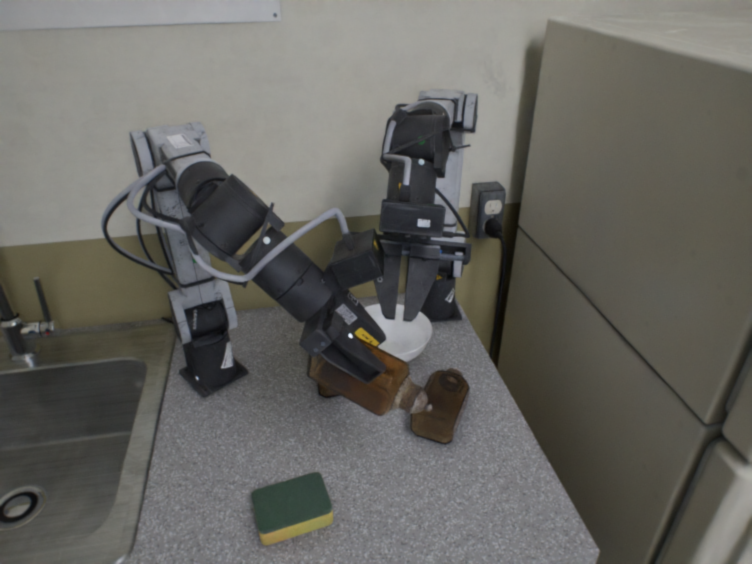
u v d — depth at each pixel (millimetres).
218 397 918
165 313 1109
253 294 1122
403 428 855
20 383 992
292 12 869
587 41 777
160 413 887
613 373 797
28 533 897
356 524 715
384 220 563
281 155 984
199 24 855
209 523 718
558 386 971
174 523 719
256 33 875
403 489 759
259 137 961
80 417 1047
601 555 883
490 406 893
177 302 850
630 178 713
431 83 964
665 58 628
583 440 903
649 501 743
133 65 868
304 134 972
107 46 849
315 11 874
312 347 527
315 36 893
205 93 908
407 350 1011
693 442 647
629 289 739
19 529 903
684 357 647
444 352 1012
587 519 916
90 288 1053
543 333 1008
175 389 936
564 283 912
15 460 1025
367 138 995
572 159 848
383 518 722
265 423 867
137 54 862
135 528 710
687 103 602
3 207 946
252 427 860
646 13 898
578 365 894
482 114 1010
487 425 858
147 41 855
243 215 532
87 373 1007
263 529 675
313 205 1044
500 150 1053
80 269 1029
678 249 639
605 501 854
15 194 939
